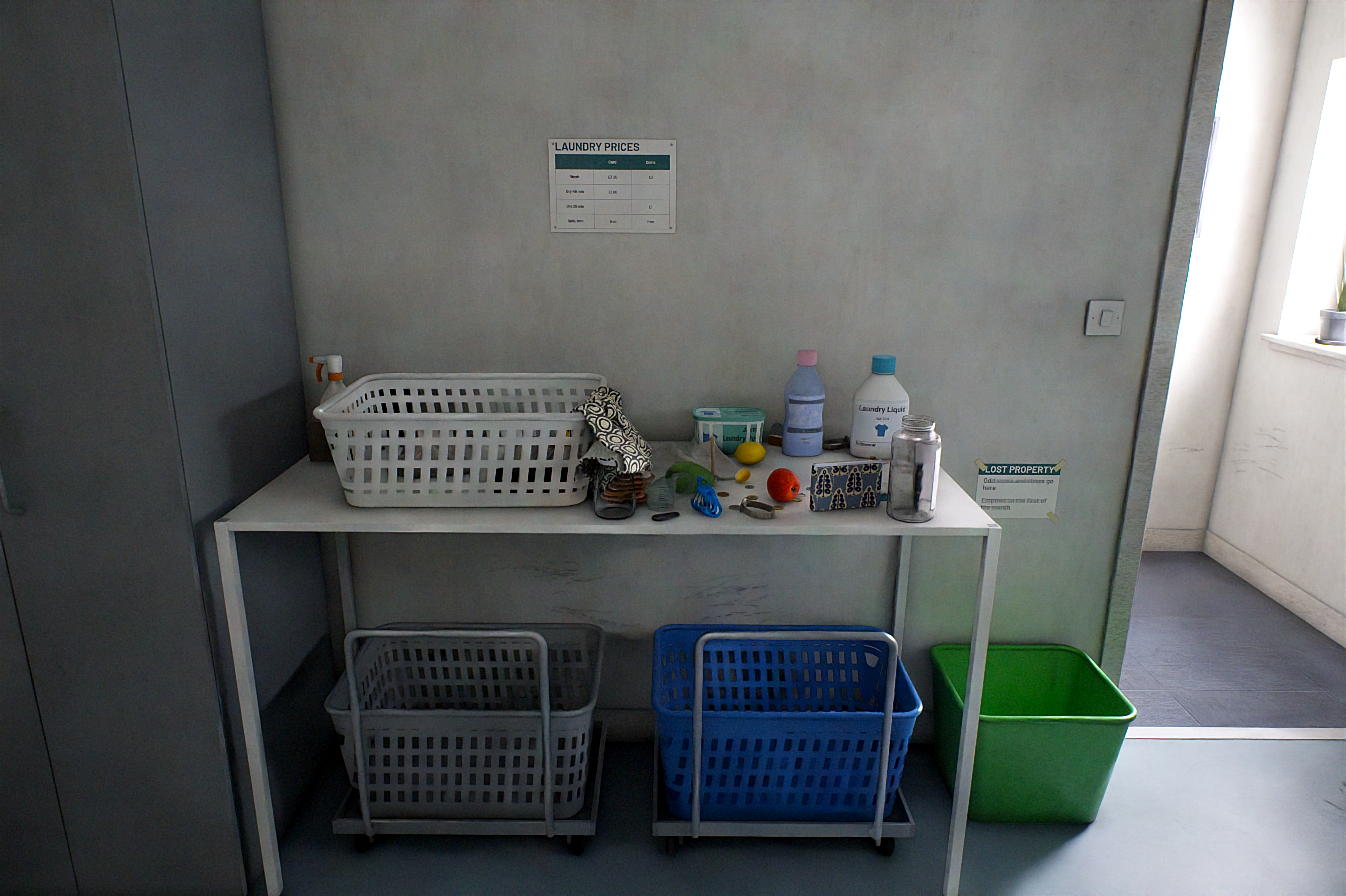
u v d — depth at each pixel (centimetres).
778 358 220.9
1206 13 197.5
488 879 200.3
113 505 168.1
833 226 212.0
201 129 173.4
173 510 168.4
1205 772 239.1
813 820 203.6
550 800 192.3
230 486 185.9
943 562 236.2
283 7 198.8
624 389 223.2
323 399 212.5
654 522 170.7
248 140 192.8
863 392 208.9
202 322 174.2
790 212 211.1
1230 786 233.5
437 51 201.3
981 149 207.0
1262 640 310.2
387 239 212.9
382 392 210.9
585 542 234.8
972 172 208.5
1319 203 327.8
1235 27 329.4
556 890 197.3
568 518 172.5
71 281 156.4
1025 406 224.3
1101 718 206.6
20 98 147.9
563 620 241.1
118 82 147.4
